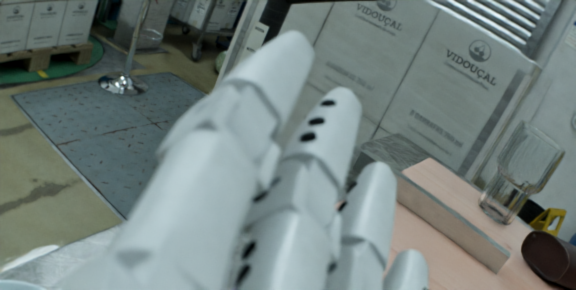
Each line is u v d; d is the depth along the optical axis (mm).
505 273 483
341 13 945
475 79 856
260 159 70
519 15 2778
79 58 2395
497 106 849
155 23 2921
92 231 1450
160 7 2844
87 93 2182
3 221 1276
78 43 2333
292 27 1017
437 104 916
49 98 1986
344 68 993
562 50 2752
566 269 491
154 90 2524
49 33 2086
